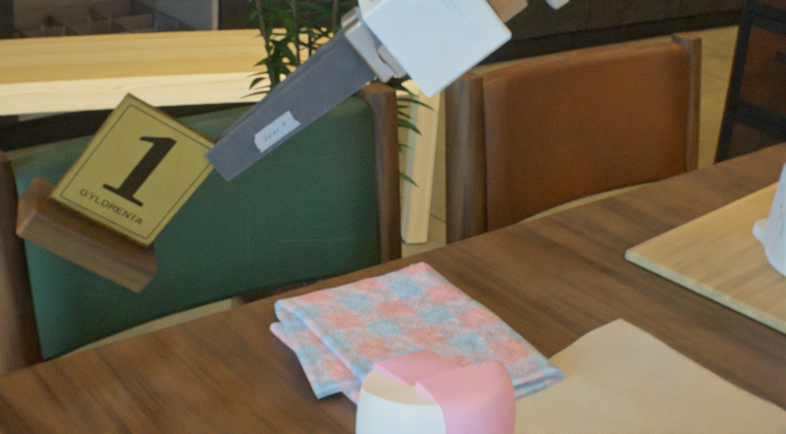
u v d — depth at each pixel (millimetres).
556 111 1158
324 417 713
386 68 547
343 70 552
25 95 2199
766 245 974
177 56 2415
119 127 551
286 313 813
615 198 1086
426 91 513
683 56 1256
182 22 3372
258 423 701
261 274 970
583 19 4240
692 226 1013
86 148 554
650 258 944
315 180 974
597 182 1230
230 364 762
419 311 819
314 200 979
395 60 508
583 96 1184
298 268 988
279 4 3324
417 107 2513
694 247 971
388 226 1024
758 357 820
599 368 791
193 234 920
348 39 540
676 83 1260
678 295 905
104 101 2263
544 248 970
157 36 2553
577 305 878
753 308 873
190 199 910
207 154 569
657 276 935
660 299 897
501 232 994
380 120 992
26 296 815
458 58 508
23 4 3467
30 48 2411
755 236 1003
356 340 774
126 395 715
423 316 812
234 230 944
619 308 878
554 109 1155
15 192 793
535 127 1137
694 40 1264
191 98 2324
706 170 1177
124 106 544
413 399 458
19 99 2198
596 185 1230
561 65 1156
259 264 966
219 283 947
